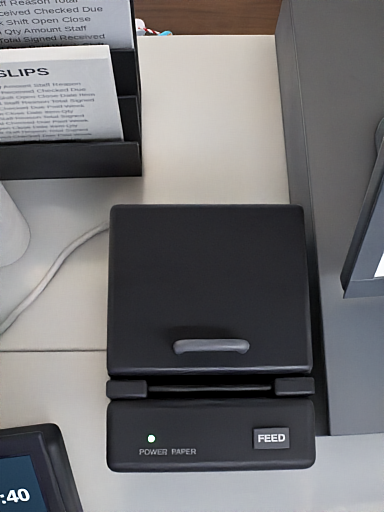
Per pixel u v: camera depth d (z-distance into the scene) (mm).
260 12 1767
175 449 433
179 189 640
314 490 565
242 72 678
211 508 559
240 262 470
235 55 684
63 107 525
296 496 563
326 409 489
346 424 480
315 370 526
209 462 432
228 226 477
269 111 666
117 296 461
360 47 570
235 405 443
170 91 669
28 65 462
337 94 556
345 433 478
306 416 442
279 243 475
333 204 527
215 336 455
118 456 431
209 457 433
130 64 560
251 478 567
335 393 486
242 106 667
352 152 541
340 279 474
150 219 477
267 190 642
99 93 506
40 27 518
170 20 1752
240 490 564
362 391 487
